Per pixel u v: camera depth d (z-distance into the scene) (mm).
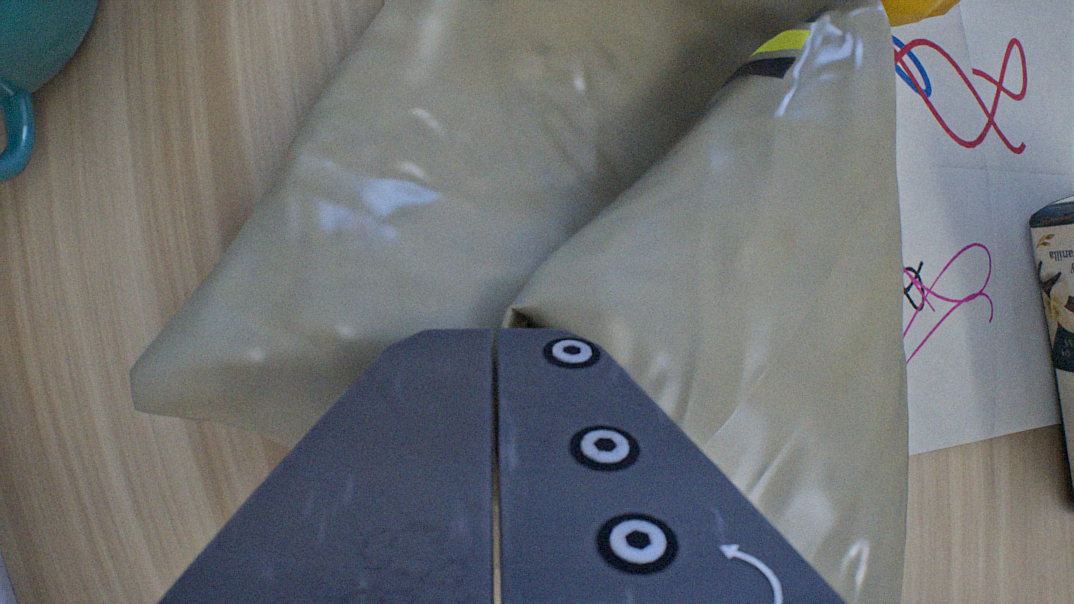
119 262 155
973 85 164
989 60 164
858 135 113
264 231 101
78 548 156
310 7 155
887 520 129
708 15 145
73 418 155
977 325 166
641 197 109
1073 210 145
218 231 156
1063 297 152
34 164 152
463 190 117
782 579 57
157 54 153
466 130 121
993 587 170
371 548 59
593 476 70
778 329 109
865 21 116
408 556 59
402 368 88
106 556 157
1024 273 166
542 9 129
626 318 101
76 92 152
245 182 156
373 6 156
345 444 73
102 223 154
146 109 154
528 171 127
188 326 97
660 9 141
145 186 155
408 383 85
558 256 106
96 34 152
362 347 103
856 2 119
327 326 100
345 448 73
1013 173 165
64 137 153
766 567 58
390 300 105
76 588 157
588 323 100
